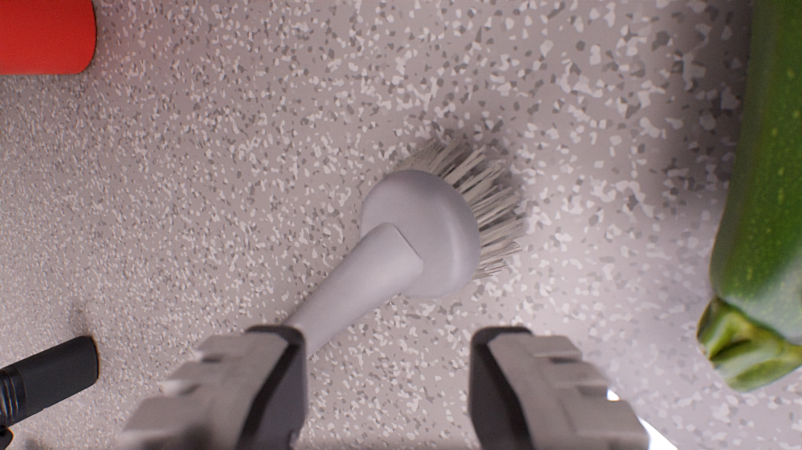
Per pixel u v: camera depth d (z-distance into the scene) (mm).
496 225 165
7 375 314
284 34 208
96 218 316
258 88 223
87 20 263
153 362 324
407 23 180
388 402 230
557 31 156
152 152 272
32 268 379
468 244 151
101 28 267
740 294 120
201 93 241
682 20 139
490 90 171
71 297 359
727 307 125
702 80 140
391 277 164
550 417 80
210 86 237
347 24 192
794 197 107
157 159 271
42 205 347
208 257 270
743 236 117
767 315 117
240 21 218
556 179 167
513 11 161
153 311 310
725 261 123
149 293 307
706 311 140
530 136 168
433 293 162
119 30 260
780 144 108
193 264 278
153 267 298
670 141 148
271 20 210
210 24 228
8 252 393
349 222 215
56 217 341
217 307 276
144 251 298
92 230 322
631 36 146
